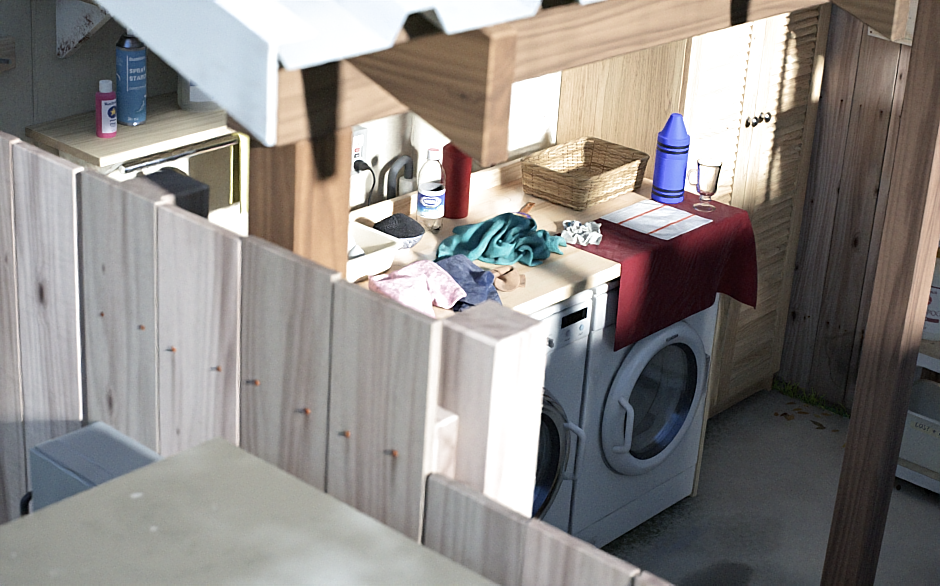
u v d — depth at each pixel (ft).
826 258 18.259
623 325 14.482
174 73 12.916
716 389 17.971
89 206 7.068
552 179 15.279
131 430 7.296
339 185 6.601
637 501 15.966
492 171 15.642
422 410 6.034
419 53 5.765
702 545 15.964
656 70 15.866
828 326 18.464
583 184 15.112
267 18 4.664
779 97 17.080
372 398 6.195
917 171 10.879
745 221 15.521
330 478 6.479
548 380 14.149
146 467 6.258
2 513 8.265
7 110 11.847
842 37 17.411
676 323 15.268
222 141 12.579
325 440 6.440
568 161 16.062
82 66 12.228
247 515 5.998
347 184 6.634
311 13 4.983
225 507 6.037
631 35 7.770
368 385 6.191
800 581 15.475
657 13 7.874
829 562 12.165
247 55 4.634
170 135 11.997
